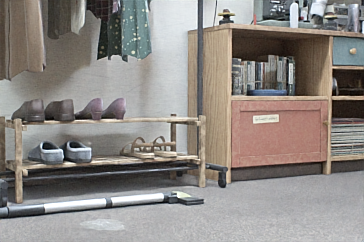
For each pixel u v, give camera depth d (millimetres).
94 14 2581
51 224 1836
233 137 2691
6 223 1848
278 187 2574
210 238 1665
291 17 2855
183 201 2166
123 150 2577
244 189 2518
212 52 2763
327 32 2918
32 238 1658
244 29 2689
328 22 2996
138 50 2337
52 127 2654
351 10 3063
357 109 3550
